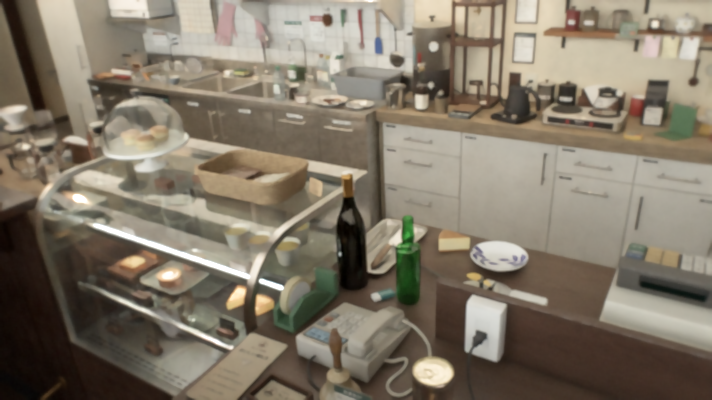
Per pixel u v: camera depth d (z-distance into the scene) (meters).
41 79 6.099
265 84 3.915
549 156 2.688
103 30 4.324
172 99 3.837
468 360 1.055
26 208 1.692
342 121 3.132
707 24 2.543
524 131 2.686
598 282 1.396
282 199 1.476
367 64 3.579
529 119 2.771
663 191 2.474
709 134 2.444
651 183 2.488
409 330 1.243
